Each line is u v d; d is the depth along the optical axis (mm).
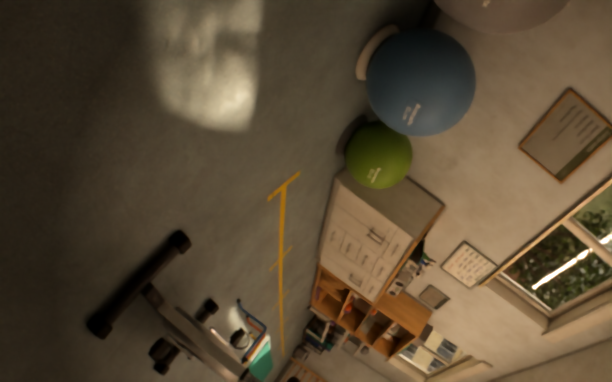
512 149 2469
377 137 2197
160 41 589
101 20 408
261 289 2667
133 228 897
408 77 1578
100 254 787
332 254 3513
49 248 570
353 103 2034
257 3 800
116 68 517
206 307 1780
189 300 1574
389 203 2822
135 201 845
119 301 943
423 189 3086
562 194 2589
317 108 1669
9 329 507
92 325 846
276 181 1795
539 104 2142
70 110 460
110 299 928
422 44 1556
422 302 4538
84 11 362
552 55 1874
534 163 2487
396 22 1704
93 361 944
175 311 1193
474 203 2987
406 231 2796
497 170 2653
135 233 920
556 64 1907
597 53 1767
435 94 1651
